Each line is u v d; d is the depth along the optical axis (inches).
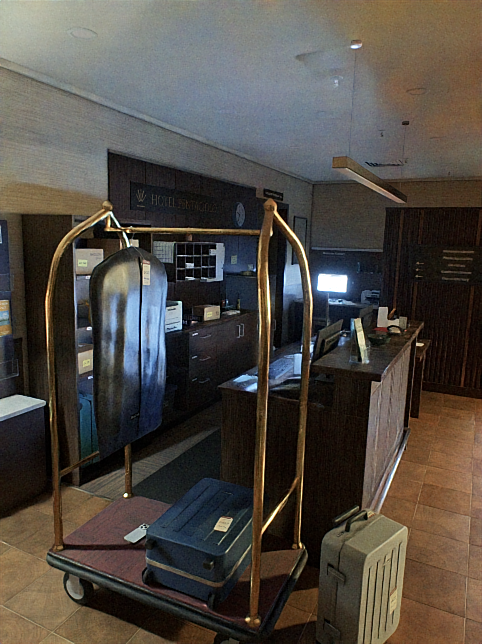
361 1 84.00
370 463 106.71
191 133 190.92
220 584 74.48
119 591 80.04
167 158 180.48
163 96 143.63
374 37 98.43
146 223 144.86
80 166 142.78
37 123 127.92
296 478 86.97
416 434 173.76
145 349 88.91
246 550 82.28
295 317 323.78
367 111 153.33
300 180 308.80
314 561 100.68
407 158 233.03
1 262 120.65
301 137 194.10
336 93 135.88
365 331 132.08
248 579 81.64
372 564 73.57
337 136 190.37
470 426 183.07
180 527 80.18
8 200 122.51
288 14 89.58
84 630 83.07
